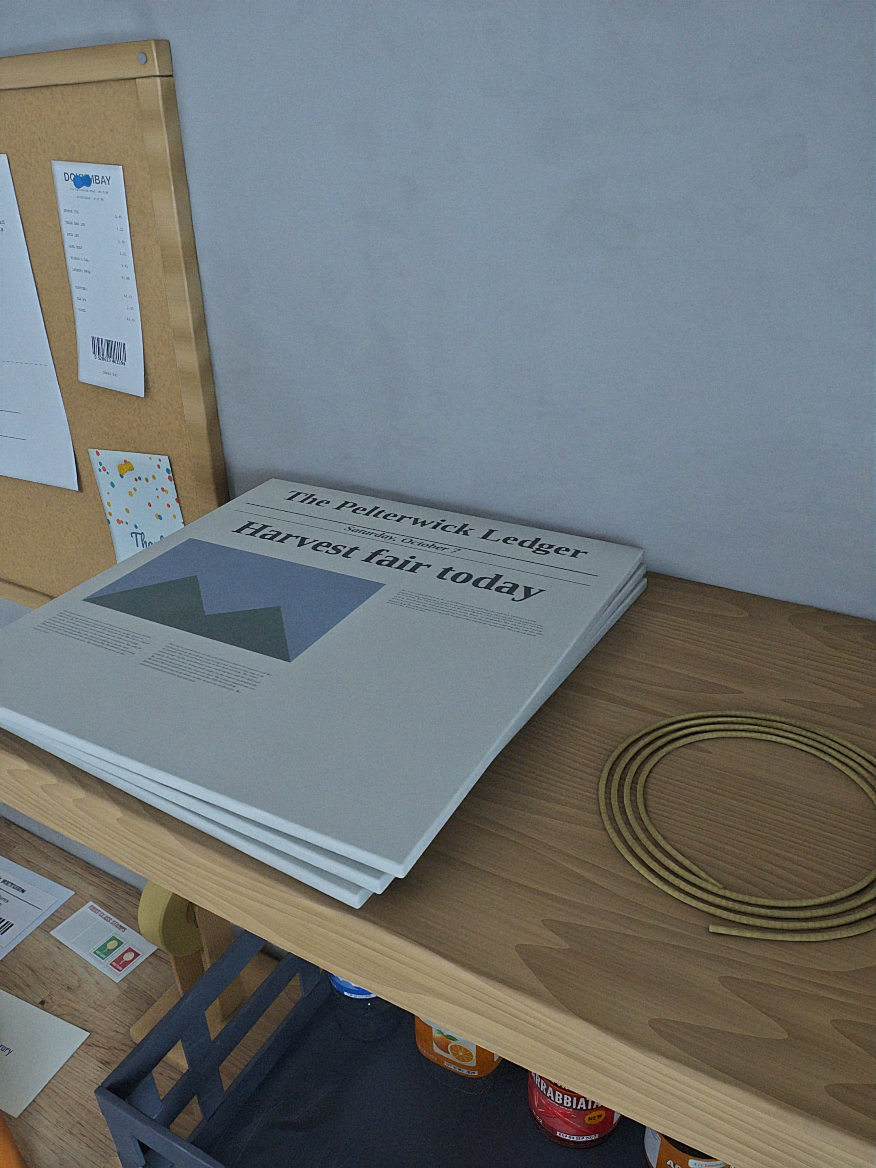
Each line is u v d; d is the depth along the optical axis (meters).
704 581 0.557
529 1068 0.315
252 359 0.666
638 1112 0.295
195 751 0.389
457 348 0.576
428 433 0.615
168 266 0.648
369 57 0.523
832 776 0.395
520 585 0.513
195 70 0.586
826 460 0.490
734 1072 0.274
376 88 0.529
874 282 0.441
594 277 0.512
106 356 0.724
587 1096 0.305
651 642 0.496
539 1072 0.313
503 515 0.612
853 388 0.467
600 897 0.339
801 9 0.407
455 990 0.317
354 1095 0.740
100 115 0.627
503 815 0.380
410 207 0.551
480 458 0.602
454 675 0.435
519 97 0.490
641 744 0.415
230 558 0.553
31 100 0.654
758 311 0.475
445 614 0.487
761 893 0.338
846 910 0.328
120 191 0.646
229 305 0.655
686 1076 0.276
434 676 0.435
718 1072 0.275
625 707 0.444
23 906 1.095
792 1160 0.268
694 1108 0.280
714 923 0.326
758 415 0.498
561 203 0.504
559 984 0.305
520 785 0.396
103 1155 0.825
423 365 0.594
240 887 0.362
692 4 0.429
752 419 0.501
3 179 0.701
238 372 0.678
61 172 0.667
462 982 0.313
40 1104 0.869
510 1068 0.759
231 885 0.365
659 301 0.499
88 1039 0.934
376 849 0.335
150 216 0.643
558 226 0.510
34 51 0.647
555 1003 0.299
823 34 0.407
